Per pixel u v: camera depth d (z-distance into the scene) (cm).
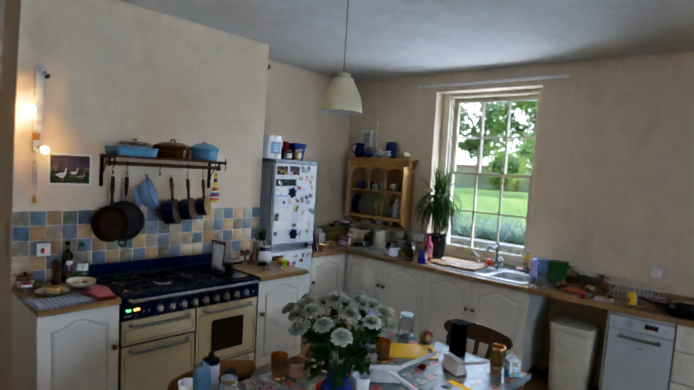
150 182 354.8
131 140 334.8
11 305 298.2
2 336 318.2
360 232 567.6
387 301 493.8
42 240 310.1
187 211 365.0
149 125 360.7
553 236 435.4
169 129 373.4
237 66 416.3
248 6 335.2
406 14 332.3
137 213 340.6
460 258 517.9
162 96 366.6
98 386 286.2
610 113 402.5
